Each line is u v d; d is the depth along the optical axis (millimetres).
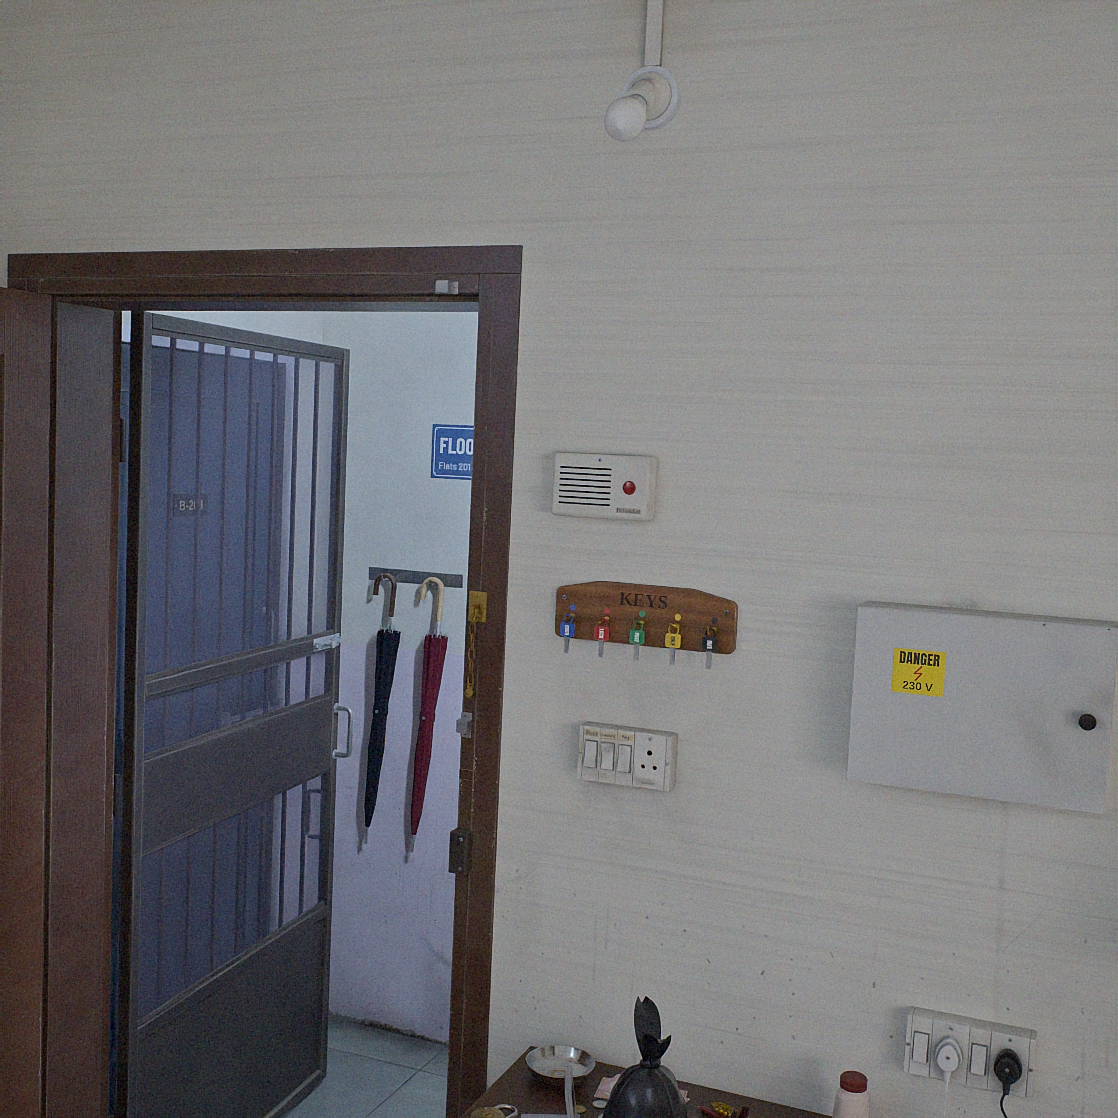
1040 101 1790
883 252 1881
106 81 2385
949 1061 1856
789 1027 2004
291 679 3399
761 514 1972
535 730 2136
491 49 2093
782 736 1980
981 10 1812
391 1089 3709
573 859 2124
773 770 1989
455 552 3884
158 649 2839
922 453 1877
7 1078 2496
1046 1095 1866
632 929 2092
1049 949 1852
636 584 2042
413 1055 3920
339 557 3573
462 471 3856
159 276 2364
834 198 1903
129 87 2367
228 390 3026
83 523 2615
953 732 1801
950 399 1858
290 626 3374
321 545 3501
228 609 3091
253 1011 3330
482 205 2116
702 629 2004
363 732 4043
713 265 1977
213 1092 3175
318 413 3435
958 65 1827
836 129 1896
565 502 2043
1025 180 1803
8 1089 2501
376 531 3982
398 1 2151
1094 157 1768
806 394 1935
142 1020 2869
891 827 1926
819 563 1943
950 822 1894
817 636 1951
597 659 2087
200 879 3059
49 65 2433
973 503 1855
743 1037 2033
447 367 3857
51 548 2550
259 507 3191
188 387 2876
